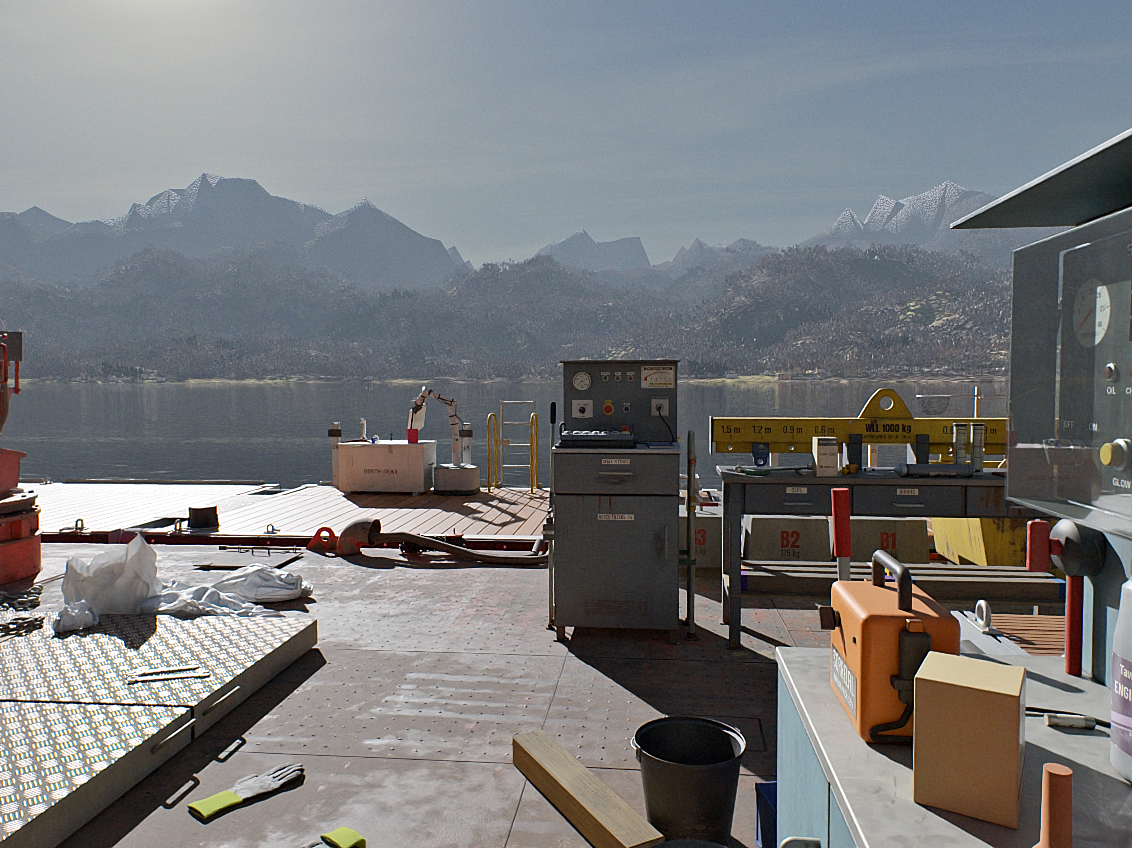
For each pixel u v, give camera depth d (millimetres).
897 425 3897
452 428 8883
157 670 3068
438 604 4459
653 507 3731
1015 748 745
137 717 2667
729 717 2946
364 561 5531
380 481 8737
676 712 3006
